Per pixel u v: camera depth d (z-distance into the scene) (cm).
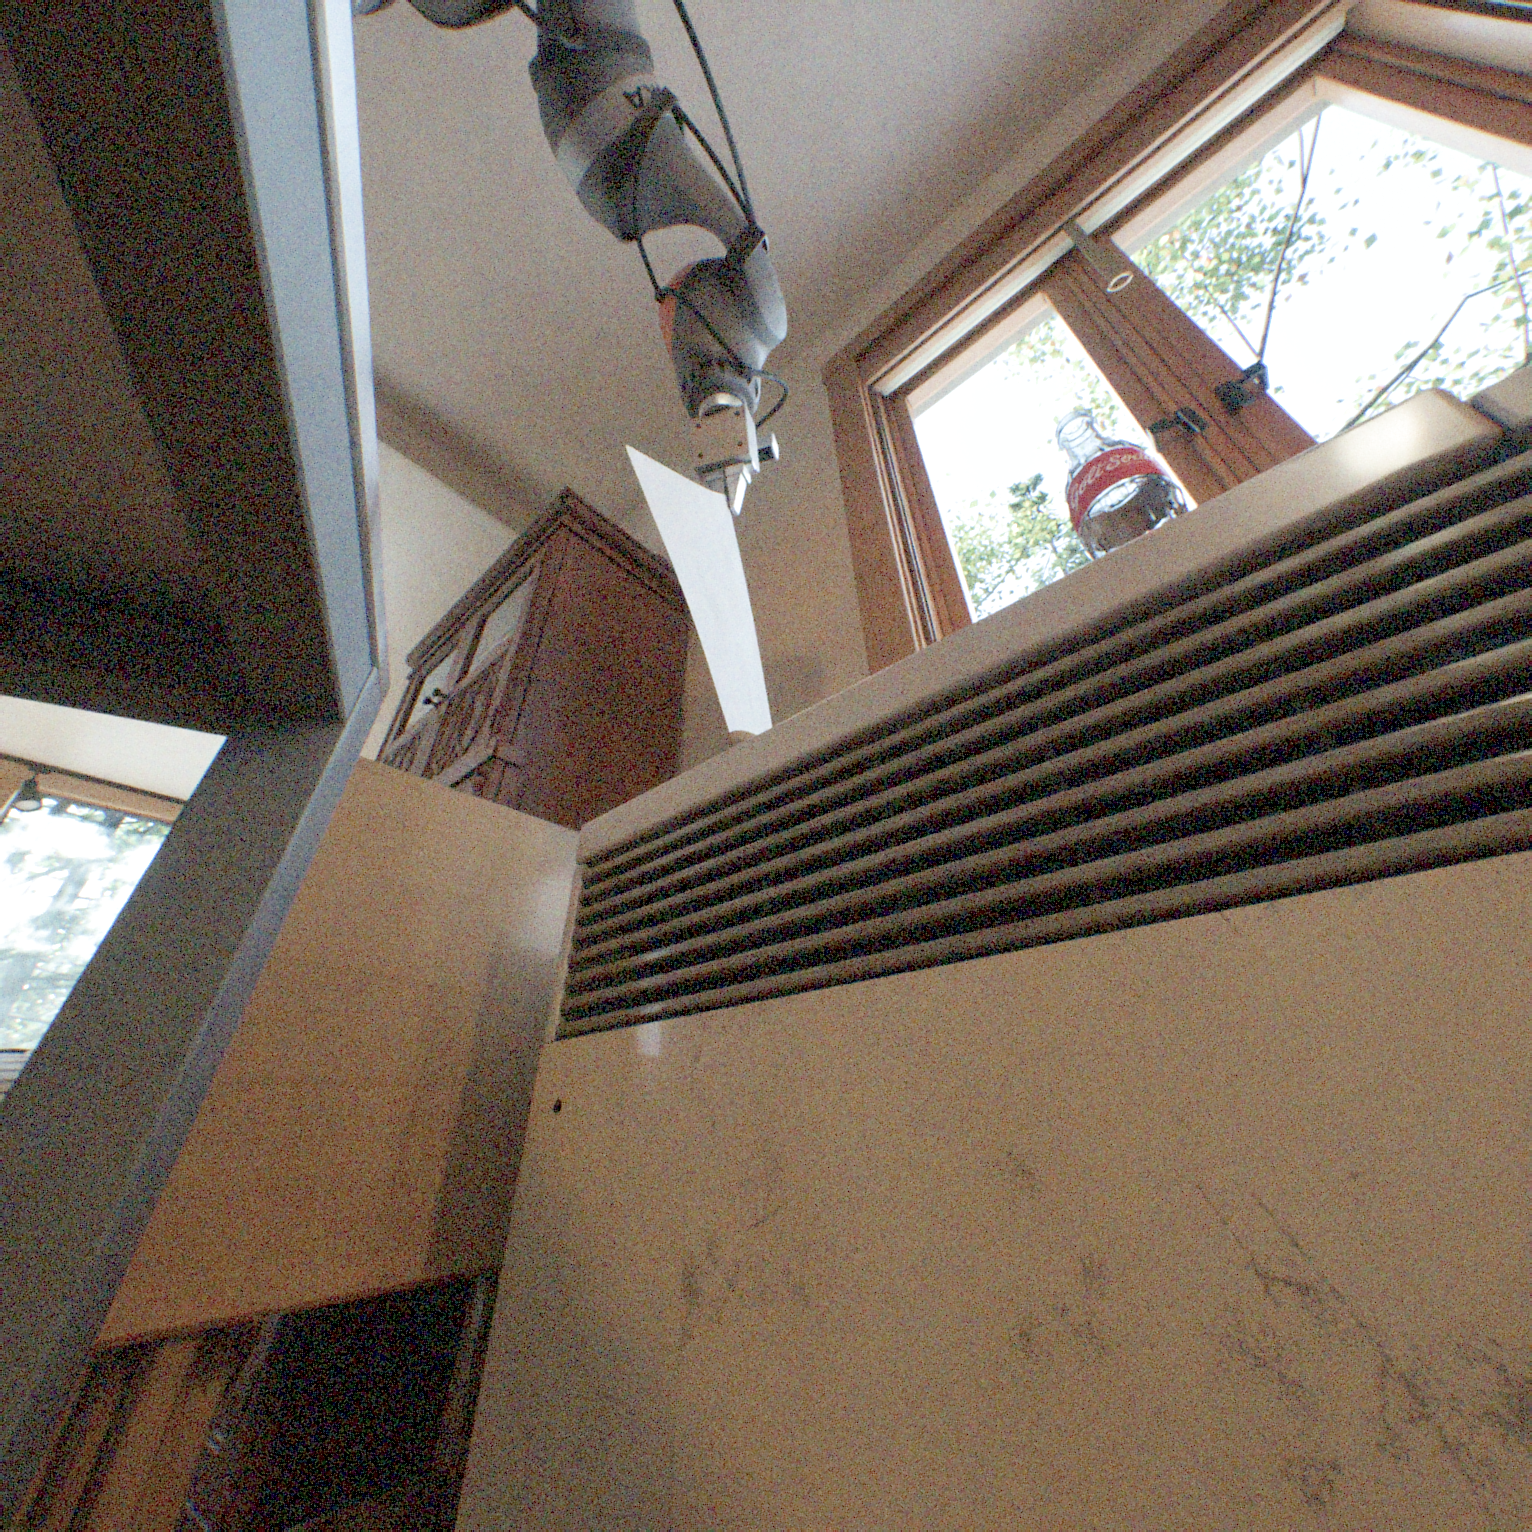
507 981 50.5
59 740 283.1
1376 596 22.8
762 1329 21.0
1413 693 16.7
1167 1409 14.1
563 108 58.9
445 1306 60.8
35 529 22.2
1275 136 118.5
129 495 21.2
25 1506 26.3
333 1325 54.3
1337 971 15.4
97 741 286.2
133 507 21.6
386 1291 36.9
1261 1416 13.2
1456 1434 11.6
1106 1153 16.8
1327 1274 13.4
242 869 22.6
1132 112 114.8
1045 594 26.1
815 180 144.8
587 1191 29.2
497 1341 28.9
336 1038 40.1
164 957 20.3
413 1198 39.6
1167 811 19.5
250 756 24.6
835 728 31.2
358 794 47.7
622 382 182.1
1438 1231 12.7
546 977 53.4
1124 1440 14.4
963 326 137.3
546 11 55.6
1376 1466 12.0
